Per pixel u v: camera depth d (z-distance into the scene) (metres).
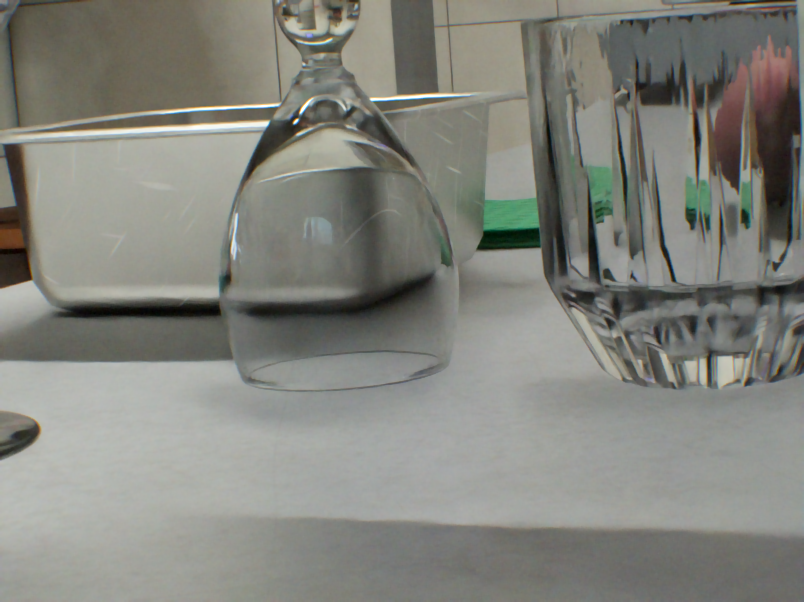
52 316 0.630
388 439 0.401
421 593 0.290
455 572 0.299
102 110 3.621
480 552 0.310
